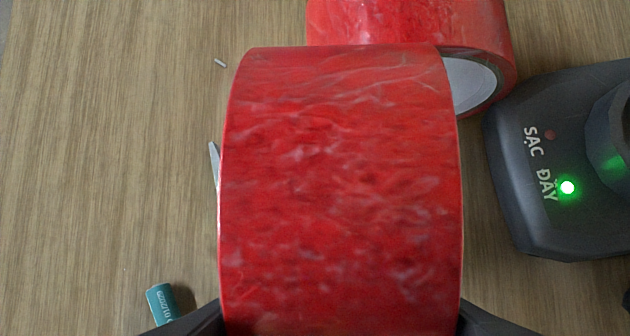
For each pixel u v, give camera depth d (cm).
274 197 9.5
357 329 9.9
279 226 9.5
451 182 9.2
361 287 9.5
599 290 23.6
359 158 9.5
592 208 21.0
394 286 9.4
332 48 12.2
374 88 10.4
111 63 32.3
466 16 18.4
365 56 11.4
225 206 9.6
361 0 19.2
